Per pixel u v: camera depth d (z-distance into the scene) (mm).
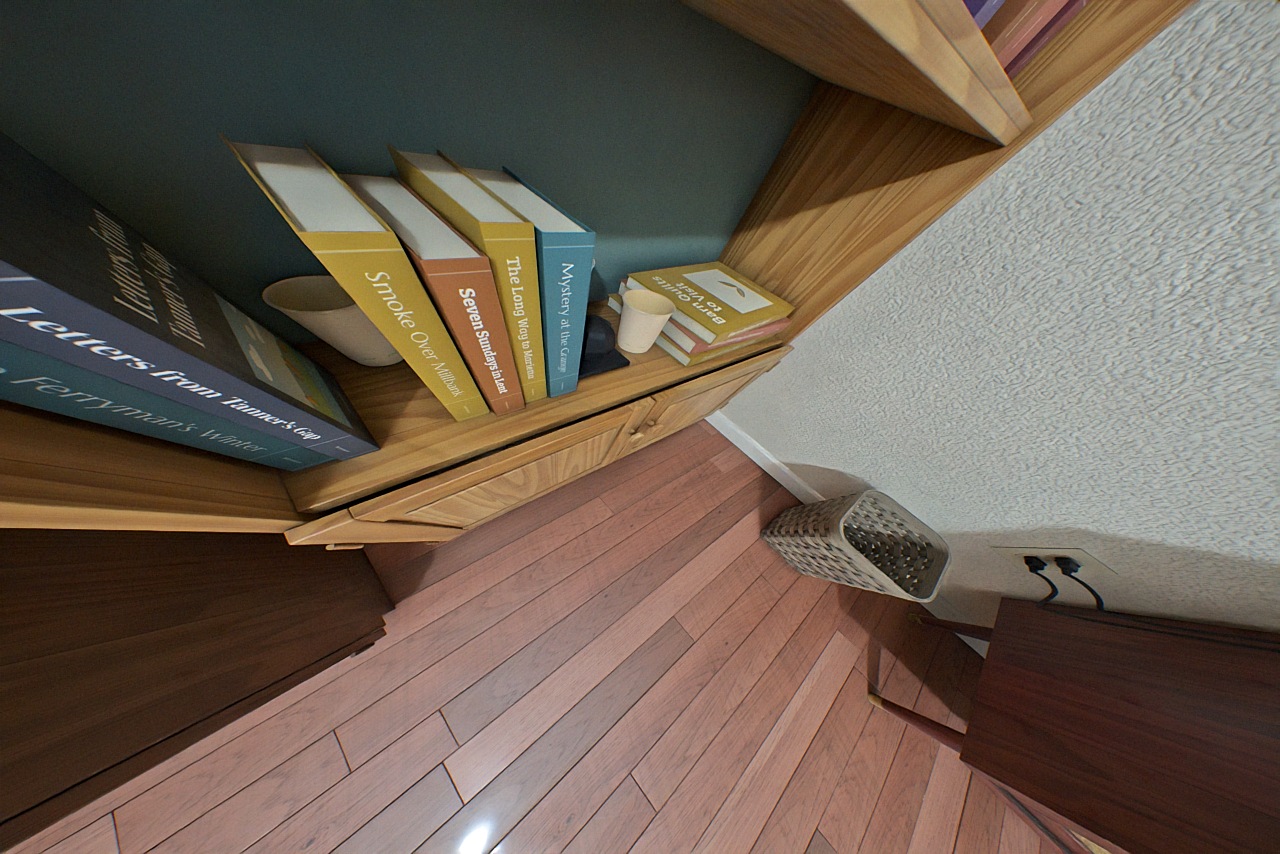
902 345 495
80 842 341
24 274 88
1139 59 256
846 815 509
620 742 495
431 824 404
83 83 147
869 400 586
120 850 344
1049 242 339
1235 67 234
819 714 586
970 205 364
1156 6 212
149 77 153
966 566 641
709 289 458
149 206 189
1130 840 302
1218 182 261
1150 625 446
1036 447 448
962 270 399
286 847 369
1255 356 293
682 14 235
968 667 714
